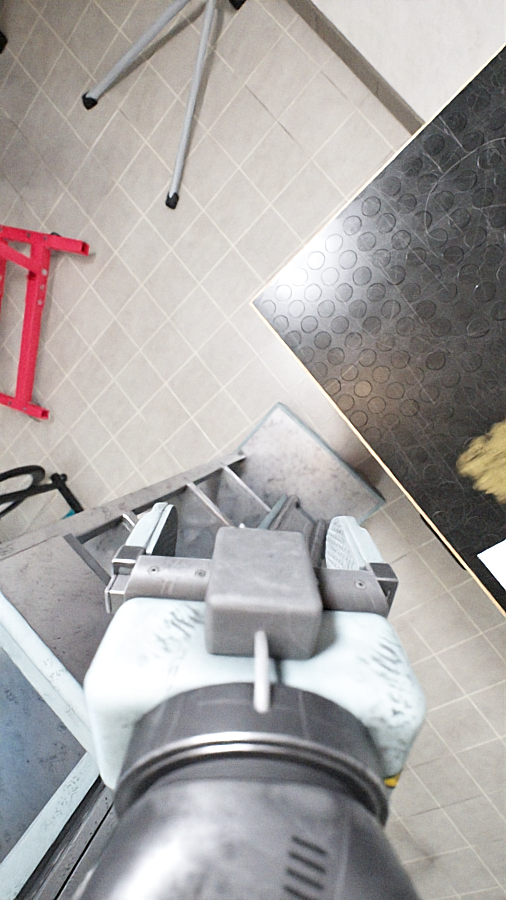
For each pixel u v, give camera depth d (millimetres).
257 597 88
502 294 415
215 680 88
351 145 1208
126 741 91
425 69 936
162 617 105
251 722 72
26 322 1596
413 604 1374
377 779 75
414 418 464
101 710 86
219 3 1269
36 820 274
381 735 88
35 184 1625
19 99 1585
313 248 472
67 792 295
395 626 1409
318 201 1266
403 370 460
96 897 57
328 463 1256
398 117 1141
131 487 1709
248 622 88
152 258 1498
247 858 59
